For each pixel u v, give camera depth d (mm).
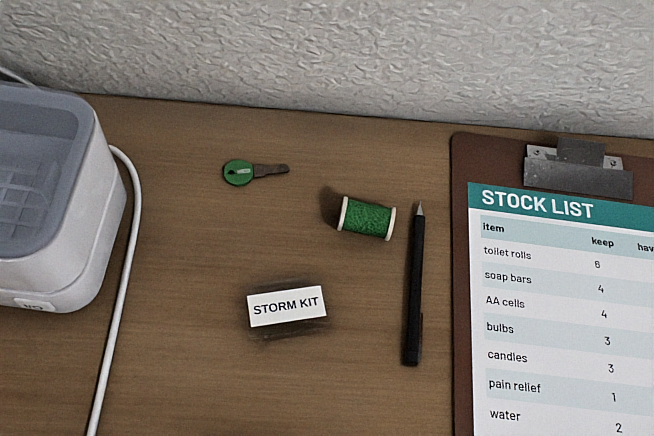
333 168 505
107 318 428
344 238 476
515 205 503
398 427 415
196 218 471
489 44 454
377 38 451
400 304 456
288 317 430
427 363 438
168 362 419
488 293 464
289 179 495
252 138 510
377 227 459
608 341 457
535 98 511
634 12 422
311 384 422
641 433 428
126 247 454
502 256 480
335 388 423
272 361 427
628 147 549
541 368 442
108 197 422
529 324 456
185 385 413
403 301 458
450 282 469
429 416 421
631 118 533
